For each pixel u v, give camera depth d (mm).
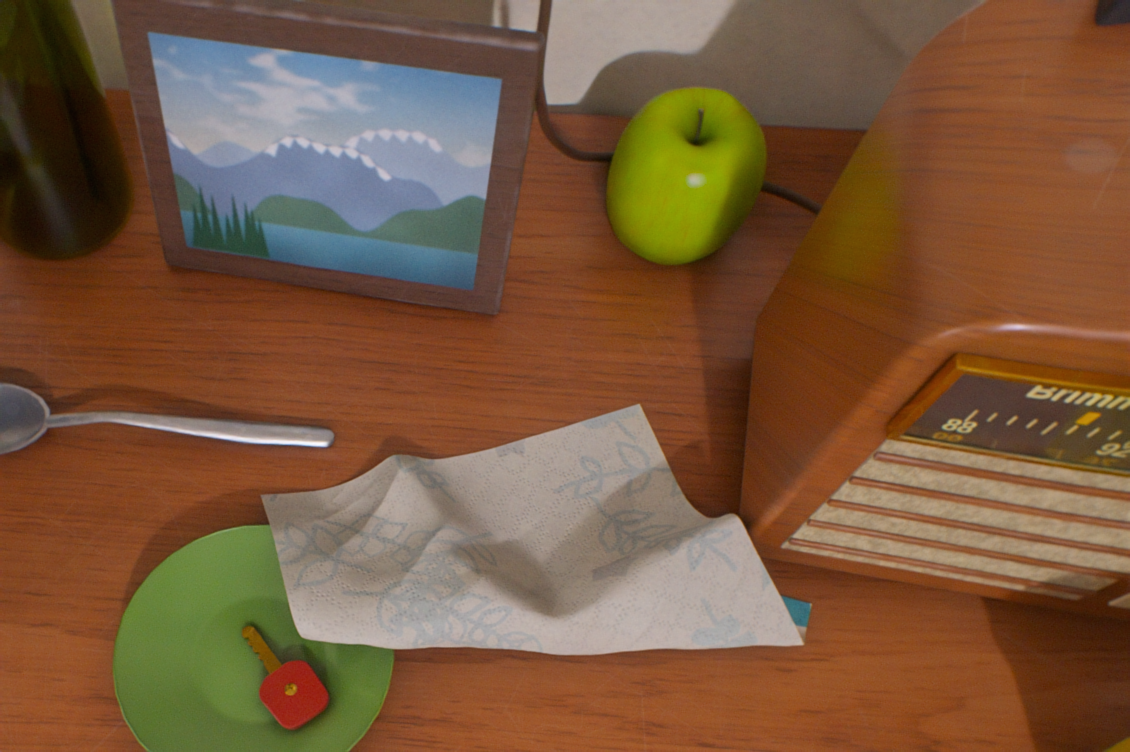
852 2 480
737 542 399
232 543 421
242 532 421
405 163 415
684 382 468
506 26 503
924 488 341
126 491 447
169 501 445
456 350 475
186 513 443
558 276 490
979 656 419
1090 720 409
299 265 473
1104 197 273
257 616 419
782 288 421
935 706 411
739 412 462
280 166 427
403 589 396
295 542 412
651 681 415
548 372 470
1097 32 292
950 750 404
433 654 419
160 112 415
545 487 446
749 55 509
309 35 375
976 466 322
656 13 490
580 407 463
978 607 427
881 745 405
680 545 398
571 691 413
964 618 425
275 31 376
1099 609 404
